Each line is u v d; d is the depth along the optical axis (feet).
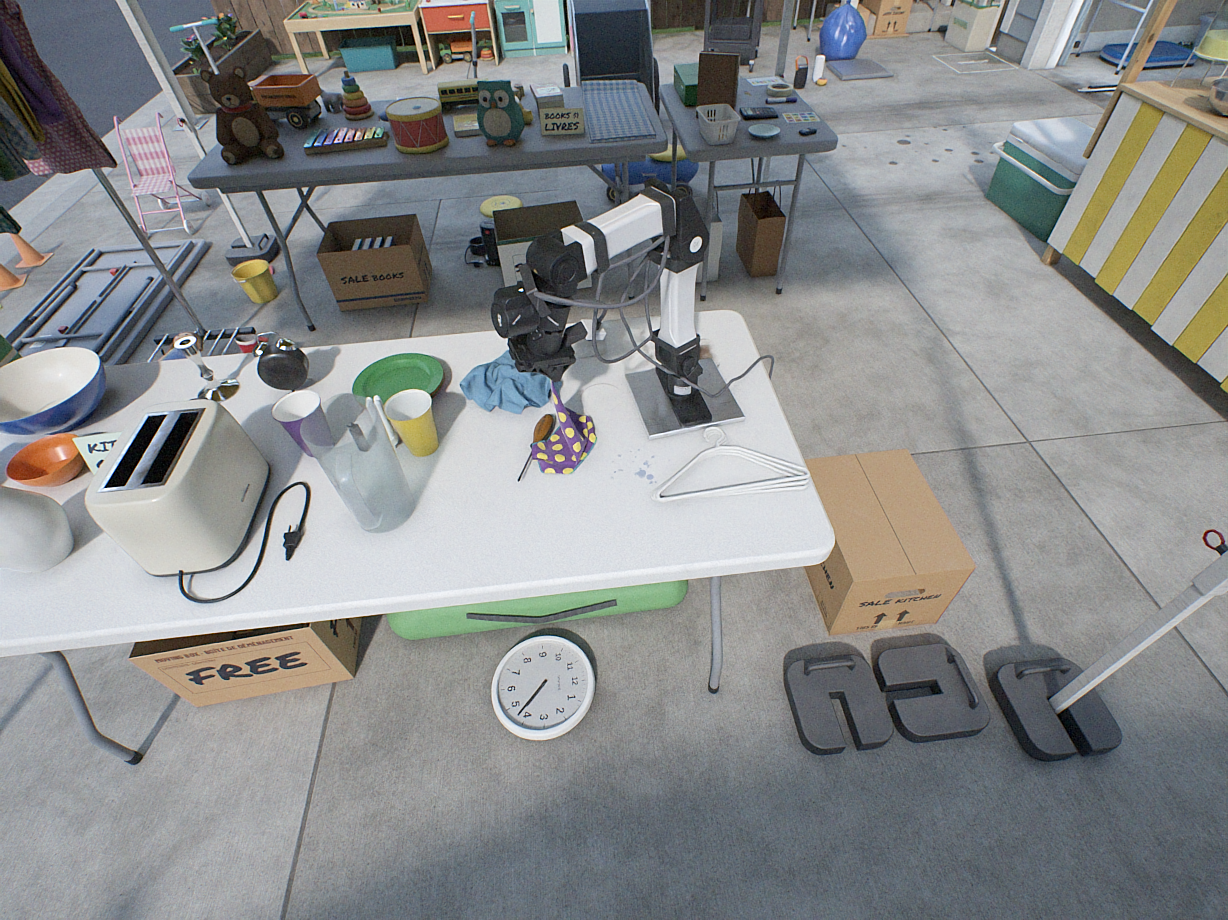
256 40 18.718
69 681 4.560
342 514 3.773
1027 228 10.701
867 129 14.138
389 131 8.276
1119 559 6.161
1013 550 6.264
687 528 3.613
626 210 3.076
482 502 3.801
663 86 9.386
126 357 8.970
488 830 4.708
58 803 4.941
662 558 3.476
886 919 4.256
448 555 3.540
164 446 3.358
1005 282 9.623
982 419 7.568
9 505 3.296
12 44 5.661
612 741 5.123
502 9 18.220
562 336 3.273
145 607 3.372
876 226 10.993
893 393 7.948
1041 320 8.914
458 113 8.673
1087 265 9.063
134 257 10.832
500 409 4.382
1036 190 10.382
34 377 4.513
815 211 11.465
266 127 7.614
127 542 3.232
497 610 5.572
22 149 5.638
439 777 4.978
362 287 9.461
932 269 9.953
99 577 3.517
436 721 5.284
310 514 3.782
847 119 14.609
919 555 5.115
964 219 11.060
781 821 4.683
